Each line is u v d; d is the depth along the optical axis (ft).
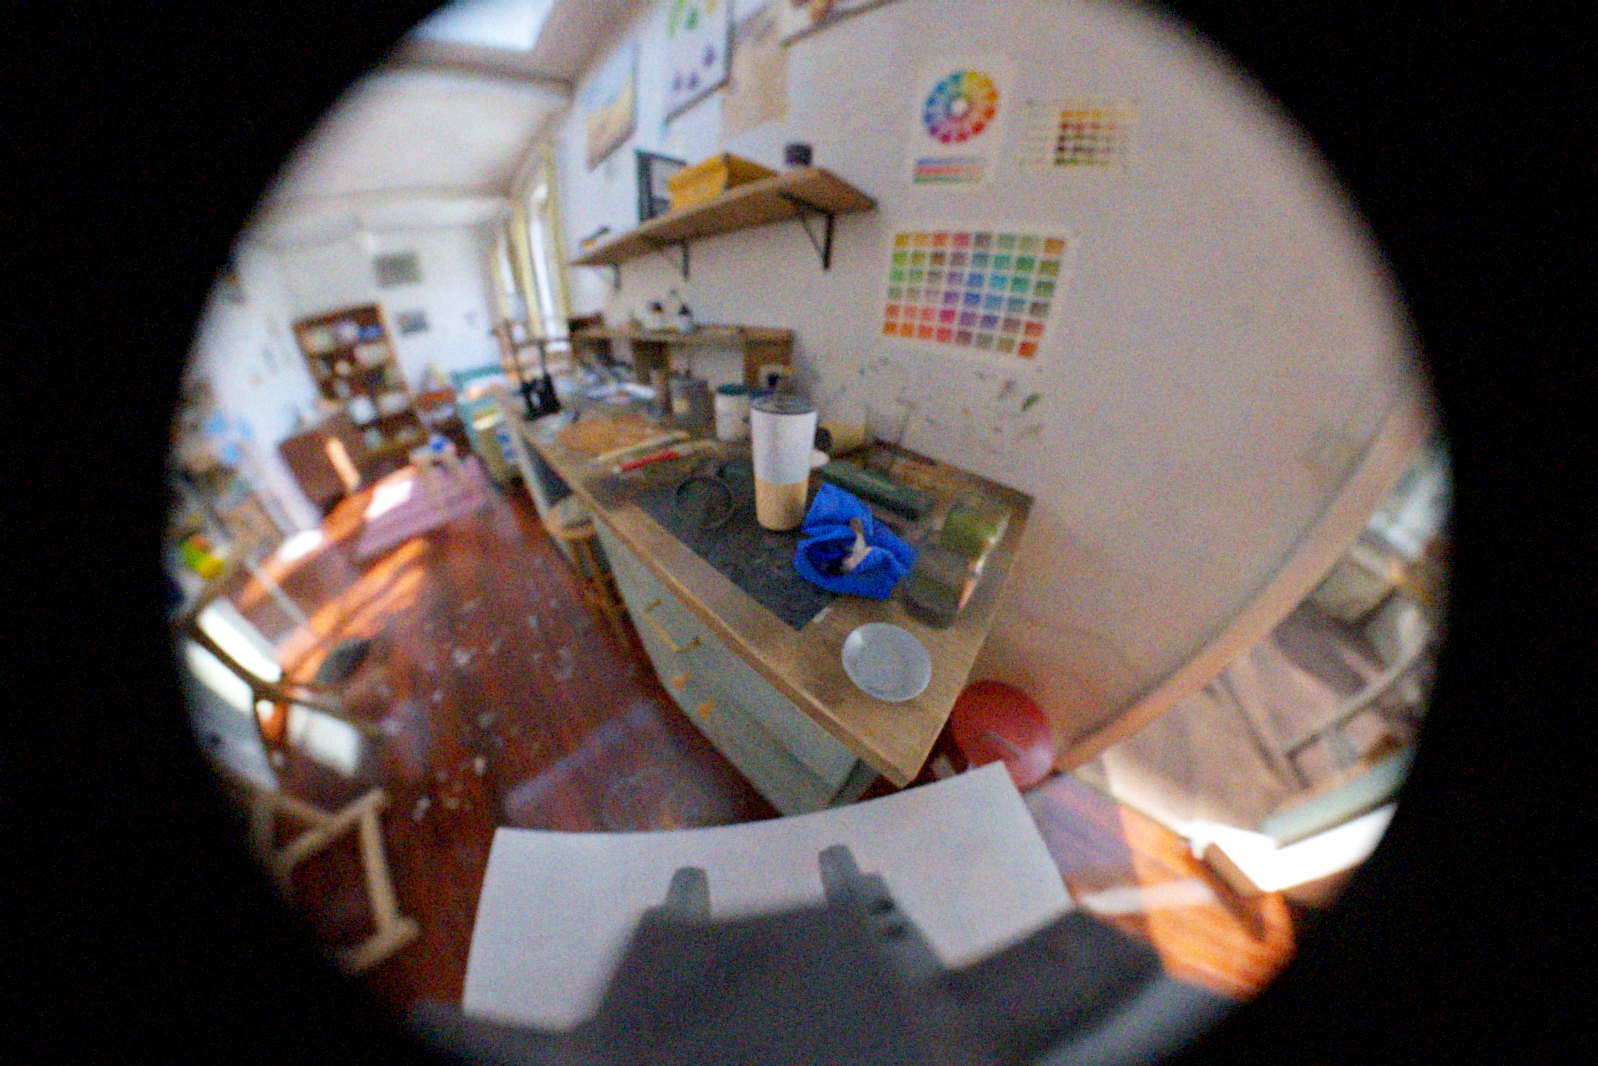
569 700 3.425
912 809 0.969
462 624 3.997
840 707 0.926
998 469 2.423
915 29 1.154
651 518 1.658
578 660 3.882
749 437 2.697
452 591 4.468
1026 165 1.359
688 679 2.062
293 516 4.701
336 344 6.564
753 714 1.498
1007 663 3.086
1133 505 1.861
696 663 1.754
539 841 0.754
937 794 1.009
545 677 3.605
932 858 0.838
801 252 2.615
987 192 1.585
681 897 0.229
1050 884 0.732
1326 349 0.779
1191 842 2.119
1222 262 0.989
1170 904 1.704
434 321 9.473
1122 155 1.027
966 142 1.468
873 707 0.930
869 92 1.579
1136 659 2.177
